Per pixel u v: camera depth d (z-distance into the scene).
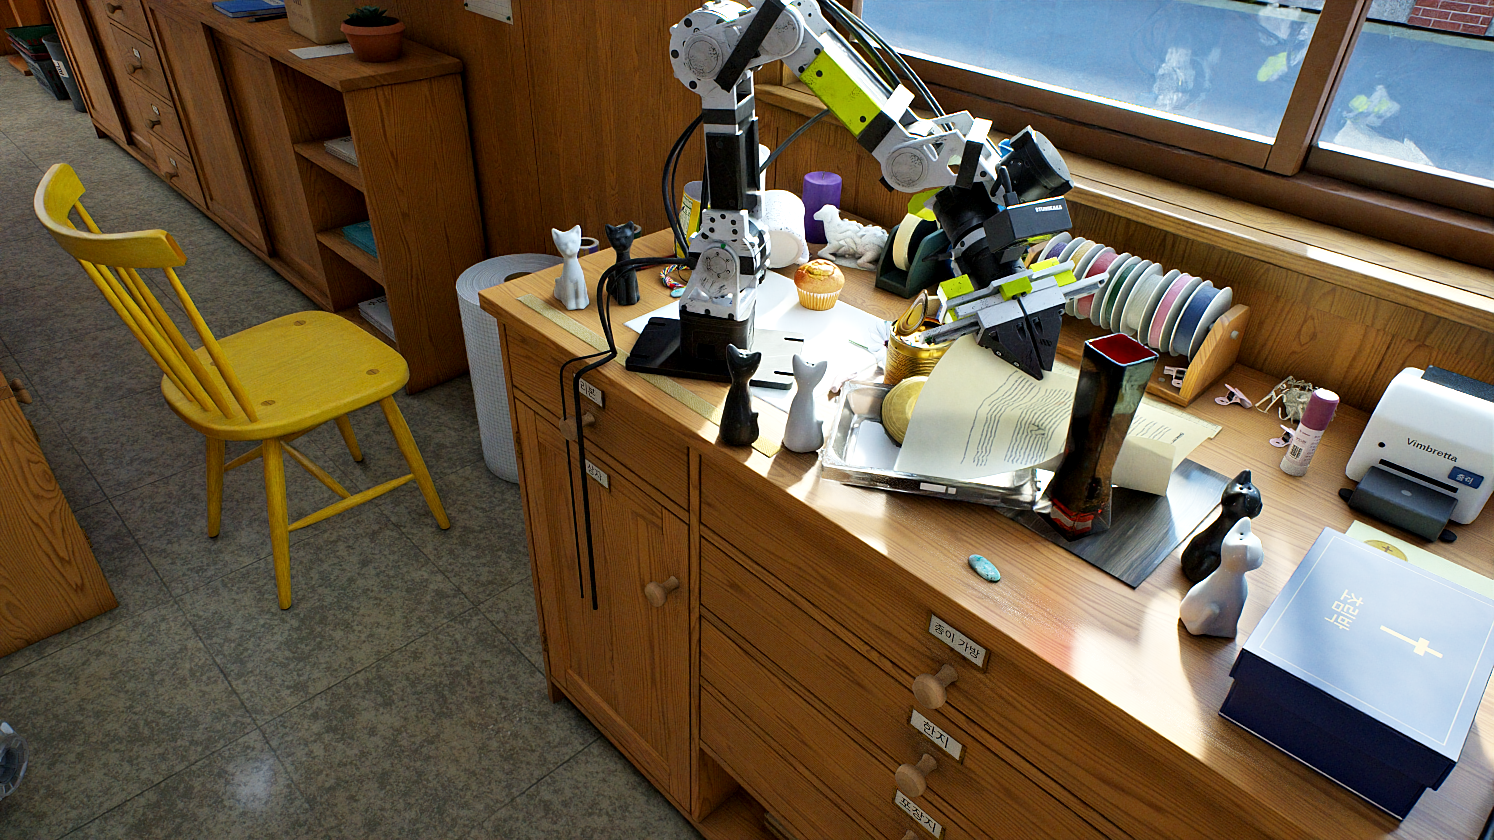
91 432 2.478
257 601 2.004
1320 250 1.110
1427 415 0.953
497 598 2.033
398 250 2.457
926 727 0.977
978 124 0.961
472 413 2.611
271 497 1.887
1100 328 1.266
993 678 0.875
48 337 2.867
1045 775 0.876
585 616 1.553
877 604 0.959
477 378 2.229
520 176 2.383
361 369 1.953
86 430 2.485
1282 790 0.701
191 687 1.815
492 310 1.307
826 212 1.417
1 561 1.784
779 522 1.029
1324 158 1.191
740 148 1.004
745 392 1.011
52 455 2.393
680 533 1.198
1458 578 0.897
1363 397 1.149
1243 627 0.836
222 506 2.252
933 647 0.921
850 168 1.590
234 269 3.289
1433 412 0.951
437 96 2.354
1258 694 0.721
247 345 2.019
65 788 1.634
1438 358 1.076
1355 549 0.807
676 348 1.185
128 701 1.785
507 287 1.332
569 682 1.702
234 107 2.902
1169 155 1.281
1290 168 1.189
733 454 1.022
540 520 1.512
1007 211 0.876
